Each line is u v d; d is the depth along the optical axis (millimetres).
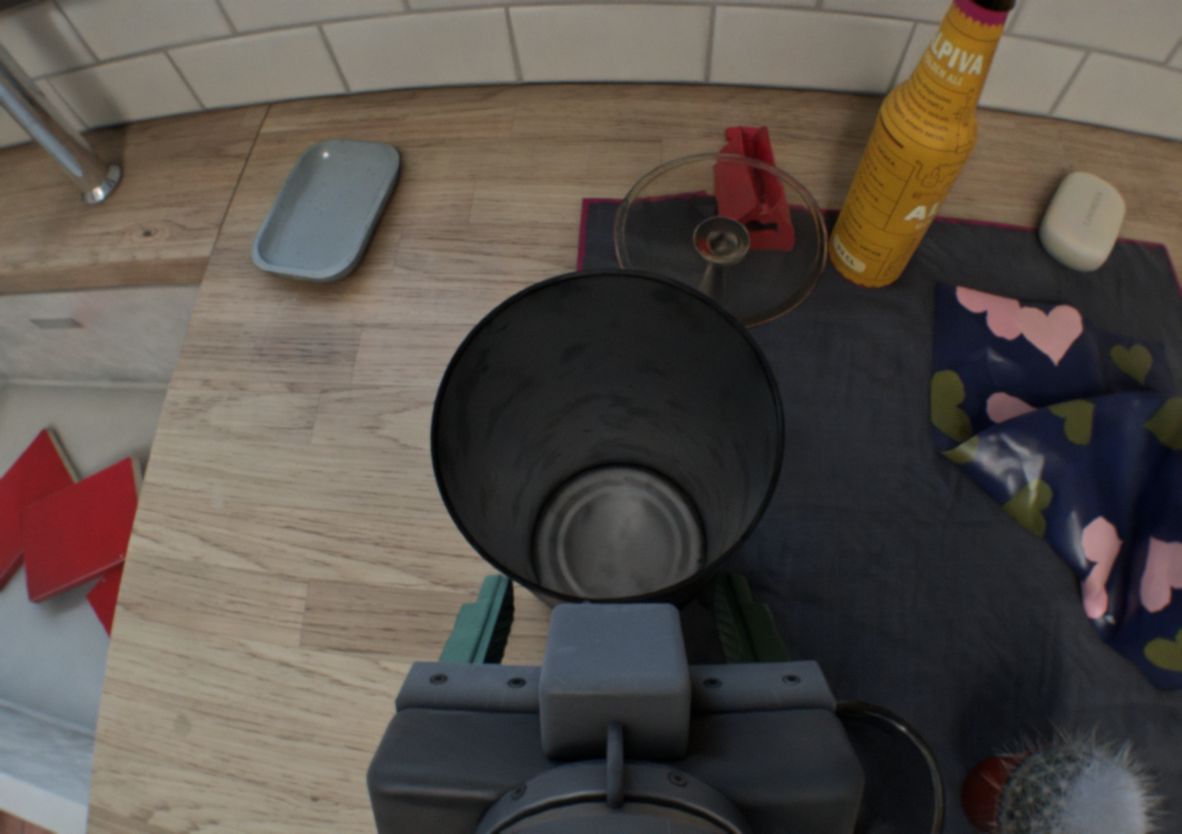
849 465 382
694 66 490
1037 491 339
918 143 303
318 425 416
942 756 314
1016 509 347
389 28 467
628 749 133
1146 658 295
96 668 599
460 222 469
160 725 347
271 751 340
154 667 361
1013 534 356
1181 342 395
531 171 482
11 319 585
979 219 444
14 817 1098
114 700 353
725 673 167
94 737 565
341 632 365
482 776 131
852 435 389
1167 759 295
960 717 321
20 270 499
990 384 392
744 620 216
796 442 390
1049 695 320
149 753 340
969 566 353
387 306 446
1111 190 411
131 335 608
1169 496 296
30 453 687
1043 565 348
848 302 423
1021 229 438
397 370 427
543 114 505
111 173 515
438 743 140
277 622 369
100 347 639
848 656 341
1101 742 305
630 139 489
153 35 458
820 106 493
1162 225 435
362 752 339
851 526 366
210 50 478
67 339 624
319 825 323
